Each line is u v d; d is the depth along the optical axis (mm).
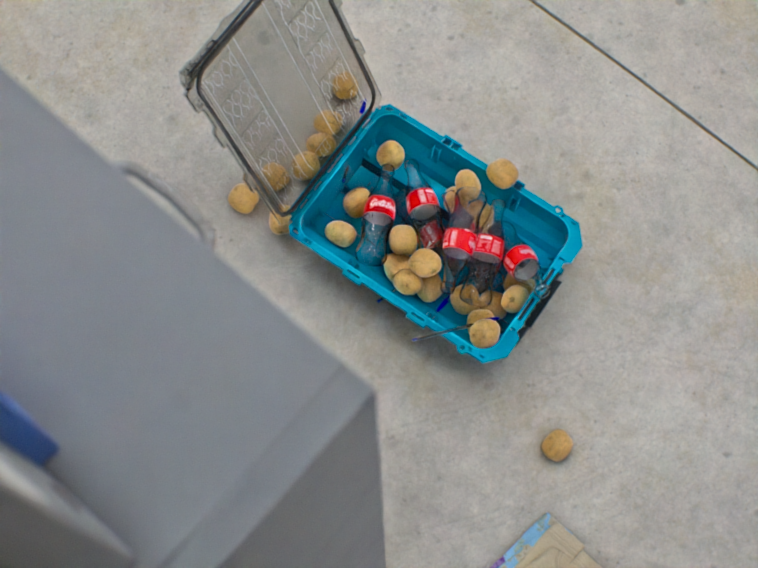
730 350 2043
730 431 1998
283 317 695
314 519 819
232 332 692
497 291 2079
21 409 679
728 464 1981
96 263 707
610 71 2215
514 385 2030
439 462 1990
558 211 2128
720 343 2048
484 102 2197
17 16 2270
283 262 2104
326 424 675
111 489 664
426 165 2112
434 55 2229
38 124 736
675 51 2228
